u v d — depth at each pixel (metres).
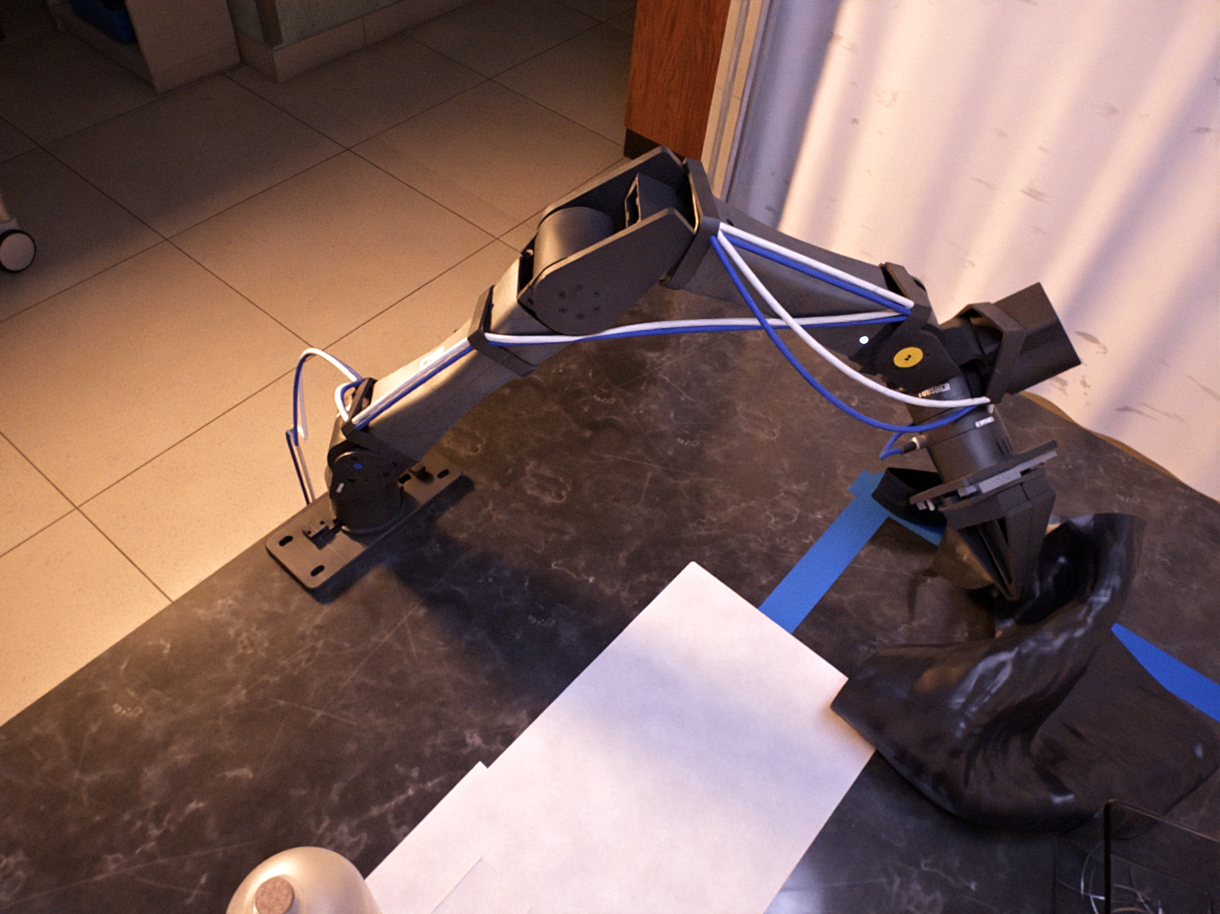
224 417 1.878
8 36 2.818
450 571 0.818
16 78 2.663
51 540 1.657
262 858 0.650
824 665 0.783
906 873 0.676
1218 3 0.707
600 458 0.917
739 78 0.988
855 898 0.662
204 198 2.355
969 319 0.692
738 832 0.686
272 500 1.751
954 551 0.805
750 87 1.001
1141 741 0.729
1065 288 0.922
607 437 0.936
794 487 0.911
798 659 0.785
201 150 2.494
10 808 0.660
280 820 0.668
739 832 0.686
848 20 0.913
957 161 0.927
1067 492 0.934
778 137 1.057
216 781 0.683
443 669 0.756
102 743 0.695
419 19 3.055
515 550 0.838
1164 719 0.747
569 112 2.767
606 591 0.816
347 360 2.011
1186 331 0.872
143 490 1.744
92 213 2.281
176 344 2.004
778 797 0.705
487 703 0.739
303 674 0.744
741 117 1.025
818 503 0.900
